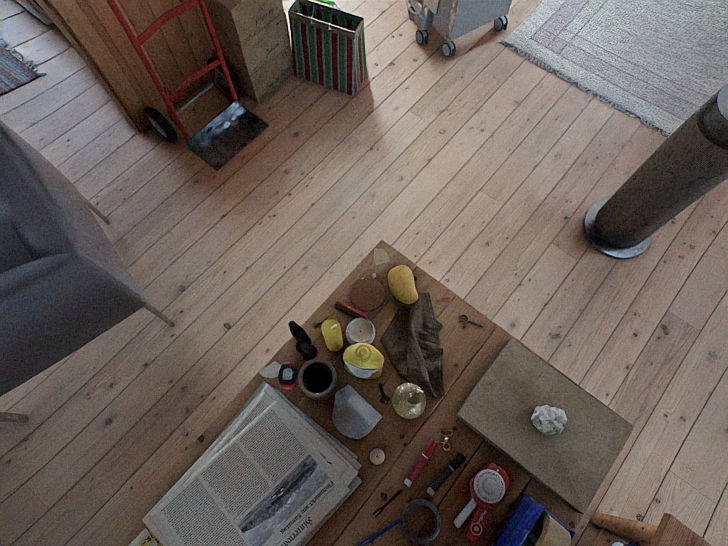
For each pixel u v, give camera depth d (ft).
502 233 6.984
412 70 8.219
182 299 6.567
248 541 3.153
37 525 5.511
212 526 3.187
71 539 5.446
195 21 7.177
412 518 3.293
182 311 6.499
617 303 6.557
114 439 5.845
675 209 5.700
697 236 6.966
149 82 7.195
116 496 5.598
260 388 3.622
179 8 5.969
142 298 5.372
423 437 3.502
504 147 7.588
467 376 3.678
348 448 3.470
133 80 6.957
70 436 5.860
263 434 3.419
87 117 7.802
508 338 3.798
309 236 6.959
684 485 5.672
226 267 6.759
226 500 3.250
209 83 8.097
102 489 5.628
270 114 7.837
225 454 3.365
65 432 5.879
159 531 3.179
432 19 8.099
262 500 3.251
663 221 5.995
